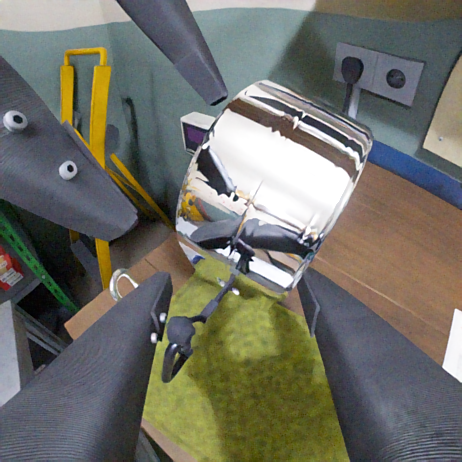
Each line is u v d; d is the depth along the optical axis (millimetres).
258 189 72
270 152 71
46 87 831
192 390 267
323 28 449
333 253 402
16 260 773
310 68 537
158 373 279
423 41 353
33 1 697
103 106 724
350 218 452
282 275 78
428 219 449
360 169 70
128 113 1189
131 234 1638
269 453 215
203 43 98
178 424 238
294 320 326
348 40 435
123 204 50
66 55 785
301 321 324
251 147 72
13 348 416
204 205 79
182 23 87
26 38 718
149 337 71
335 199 68
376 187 513
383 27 377
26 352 446
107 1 782
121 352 57
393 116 480
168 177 1294
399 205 476
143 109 1083
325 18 431
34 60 757
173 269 387
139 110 1109
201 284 365
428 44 351
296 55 535
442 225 438
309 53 511
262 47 573
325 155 70
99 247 988
